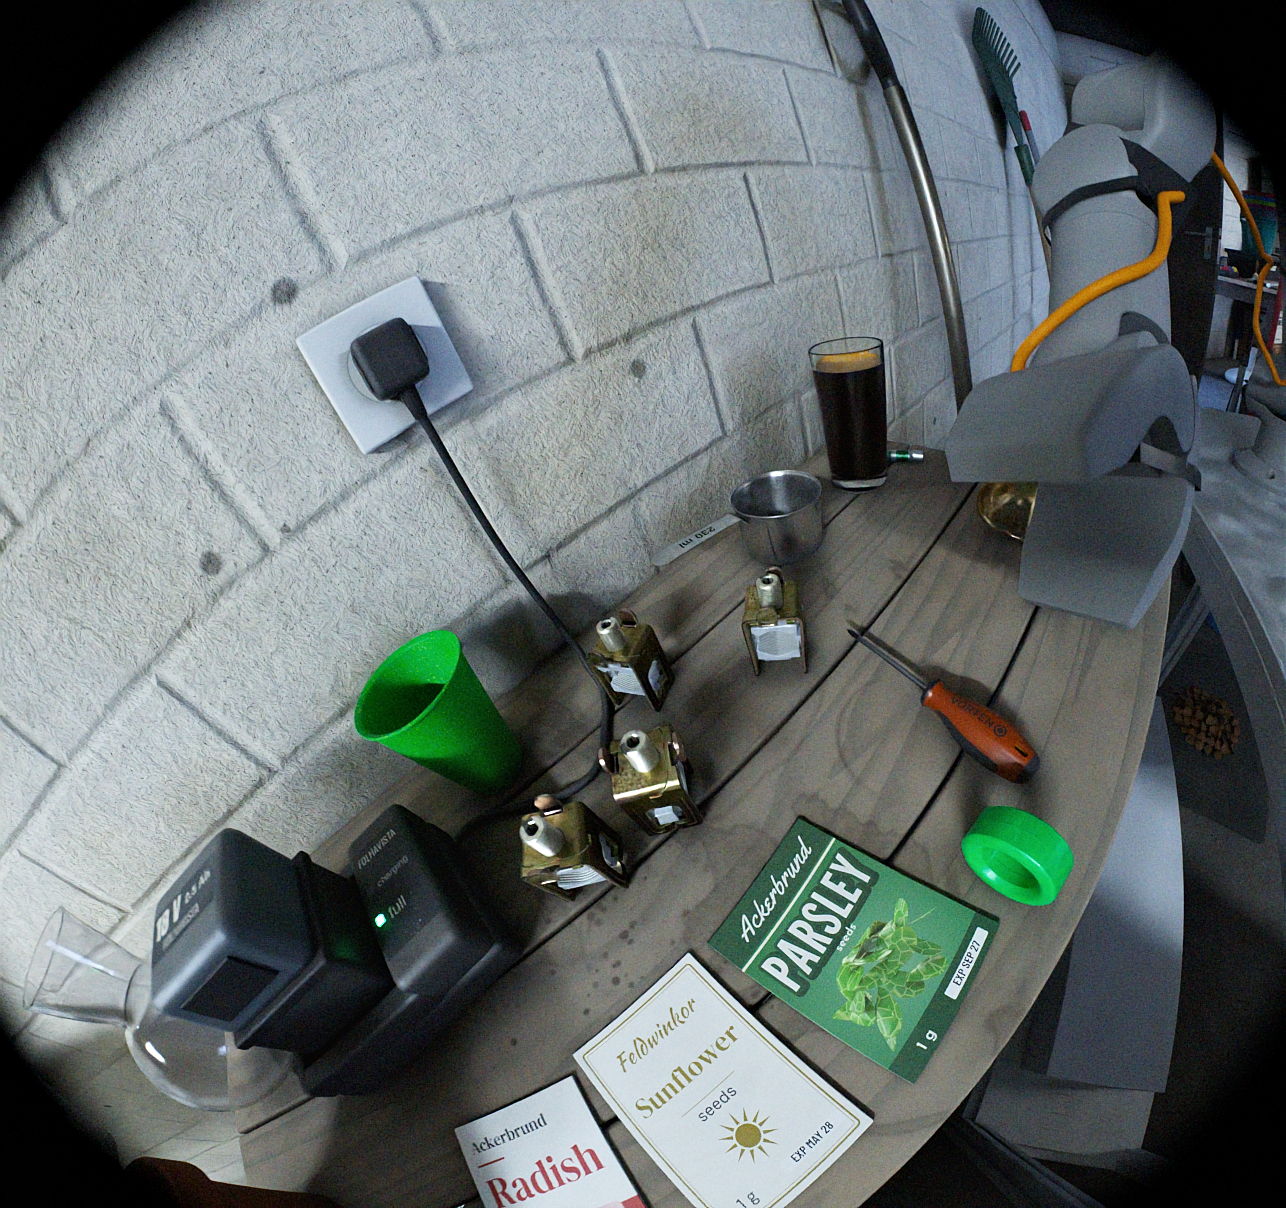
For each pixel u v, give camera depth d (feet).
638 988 0.561
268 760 0.833
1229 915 1.076
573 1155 0.368
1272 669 0.437
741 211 1.013
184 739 0.680
